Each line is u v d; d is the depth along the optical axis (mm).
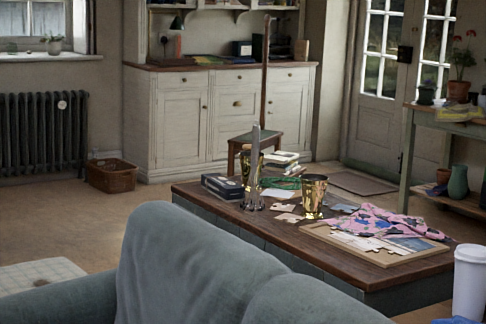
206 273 1891
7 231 4437
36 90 5318
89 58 5456
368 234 2095
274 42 6435
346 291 1859
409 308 1922
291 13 6357
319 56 6234
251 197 2428
